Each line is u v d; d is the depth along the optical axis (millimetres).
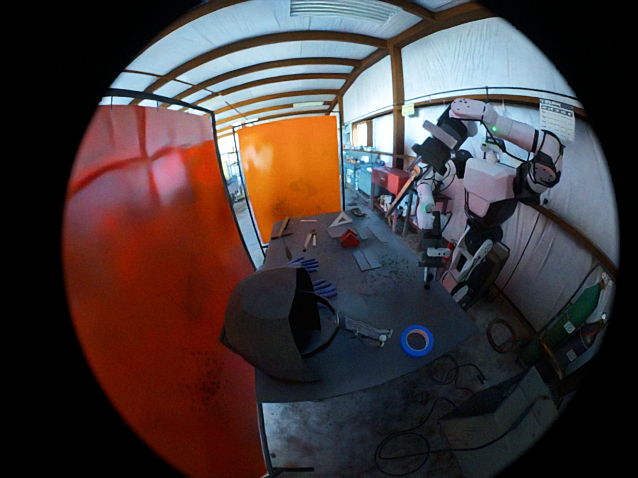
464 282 824
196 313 495
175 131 363
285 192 1832
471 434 242
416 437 505
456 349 1028
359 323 492
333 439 570
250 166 1549
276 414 703
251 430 408
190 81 1470
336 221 1174
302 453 459
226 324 226
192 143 516
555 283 623
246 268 1213
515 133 176
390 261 802
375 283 689
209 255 707
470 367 848
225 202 952
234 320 221
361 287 675
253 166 1561
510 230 1205
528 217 942
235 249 1063
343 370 397
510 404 193
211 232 746
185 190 515
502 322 1079
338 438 577
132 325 160
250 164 1537
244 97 3911
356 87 3890
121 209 173
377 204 3219
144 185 260
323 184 1900
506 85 535
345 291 662
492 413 217
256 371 376
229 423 321
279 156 1586
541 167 155
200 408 248
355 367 403
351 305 602
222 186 906
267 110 5796
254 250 2436
